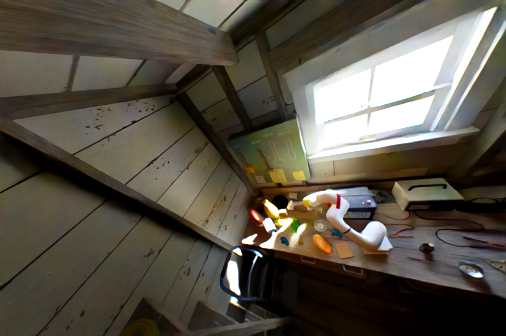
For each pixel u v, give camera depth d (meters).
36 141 0.415
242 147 1.103
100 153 0.589
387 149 0.874
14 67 0.315
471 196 0.781
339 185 1.122
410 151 0.851
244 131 1.061
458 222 0.733
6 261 0.396
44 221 0.456
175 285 0.798
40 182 0.457
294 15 0.562
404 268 0.704
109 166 0.609
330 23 0.498
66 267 0.482
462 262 0.620
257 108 0.913
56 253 0.468
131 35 0.264
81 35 0.205
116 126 0.644
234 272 1.268
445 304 1.021
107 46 0.232
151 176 0.750
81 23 0.207
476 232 0.682
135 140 0.705
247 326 0.699
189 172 0.966
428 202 0.754
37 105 0.423
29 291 0.420
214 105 0.986
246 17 0.541
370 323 1.109
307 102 0.790
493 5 0.436
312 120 0.880
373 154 0.927
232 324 0.681
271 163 1.154
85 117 0.561
